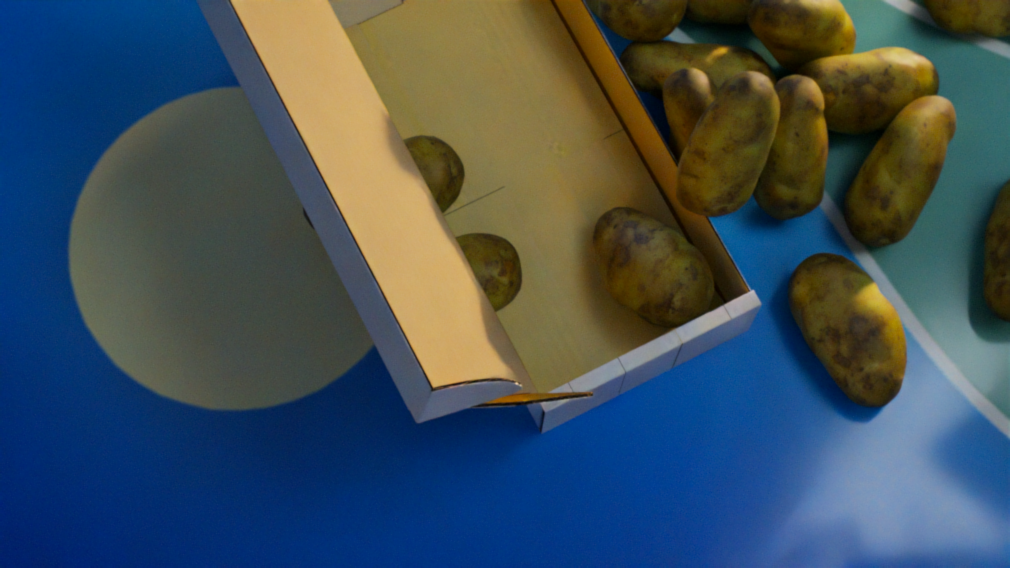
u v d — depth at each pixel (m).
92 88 1.321
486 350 1.175
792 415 1.263
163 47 1.329
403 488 1.248
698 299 1.210
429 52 1.327
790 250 1.294
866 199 1.252
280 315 1.278
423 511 1.244
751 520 1.244
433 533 1.240
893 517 1.246
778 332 1.278
